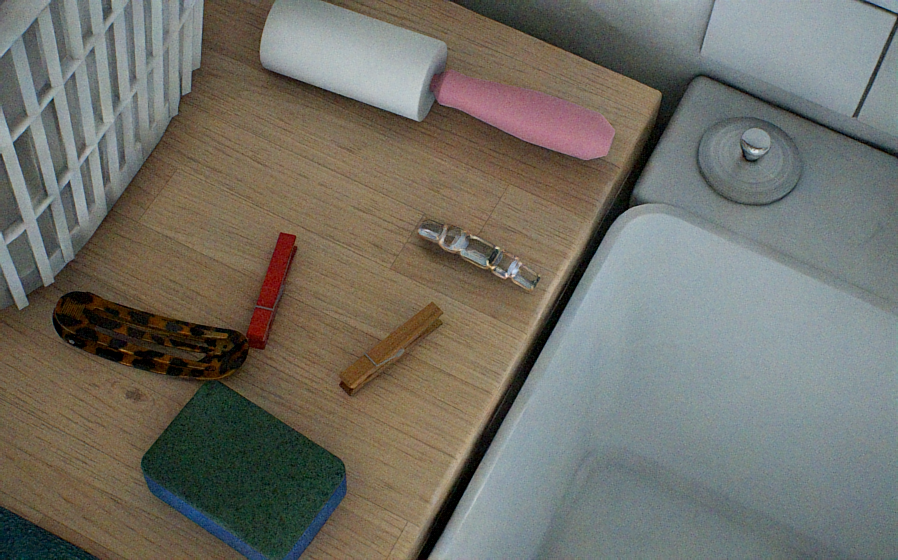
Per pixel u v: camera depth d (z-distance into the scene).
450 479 0.821
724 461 1.123
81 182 0.813
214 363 0.830
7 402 0.826
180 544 0.788
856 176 0.955
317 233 0.891
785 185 0.942
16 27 0.647
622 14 0.991
